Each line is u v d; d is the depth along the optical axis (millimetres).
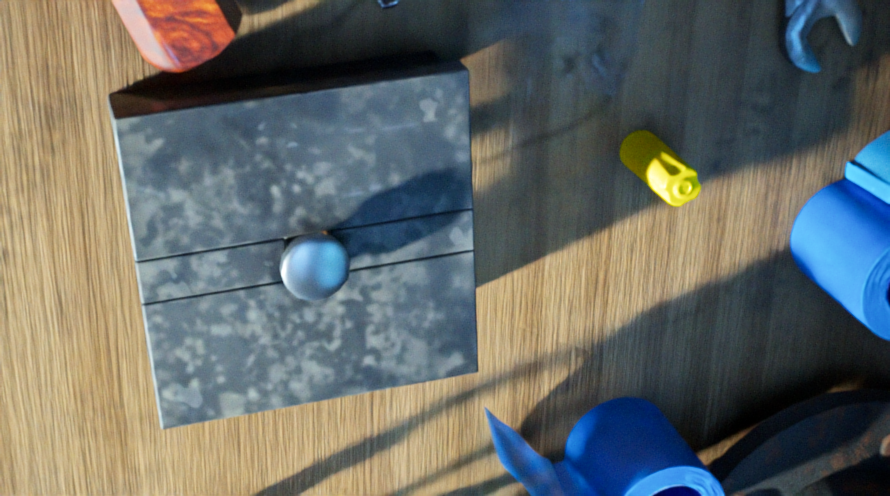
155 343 434
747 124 499
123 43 433
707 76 487
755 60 489
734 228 518
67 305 467
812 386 560
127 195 410
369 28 450
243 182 417
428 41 457
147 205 413
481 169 482
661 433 516
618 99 483
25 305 463
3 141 437
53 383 478
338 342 449
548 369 525
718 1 475
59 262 460
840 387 563
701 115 493
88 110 440
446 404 521
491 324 510
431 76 417
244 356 443
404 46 455
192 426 499
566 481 535
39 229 453
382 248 438
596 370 531
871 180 501
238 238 425
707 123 495
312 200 425
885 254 476
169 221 417
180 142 407
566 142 485
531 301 510
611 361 531
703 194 508
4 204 446
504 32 462
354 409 512
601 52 473
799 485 538
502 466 540
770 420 534
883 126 514
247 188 418
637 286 518
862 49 497
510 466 483
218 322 436
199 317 433
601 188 496
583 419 537
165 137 405
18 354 470
